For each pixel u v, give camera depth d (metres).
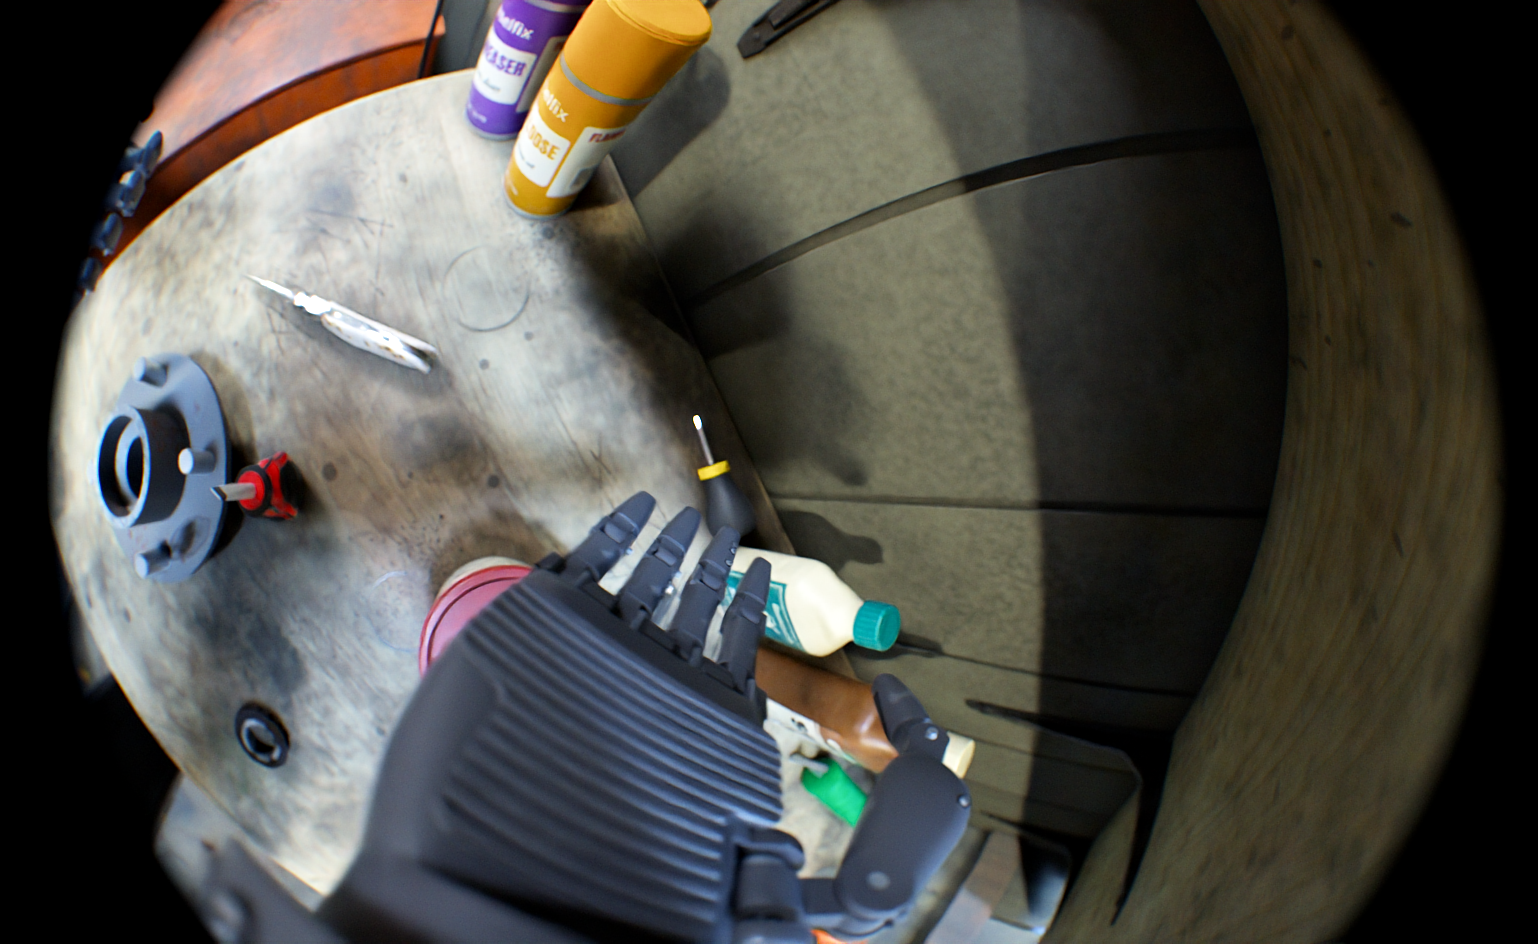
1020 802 0.499
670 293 0.342
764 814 0.063
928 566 0.346
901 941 0.503
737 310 0.319
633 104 0.161
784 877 0.052
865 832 0.064
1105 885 0.215
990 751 0.459
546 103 0.149
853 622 0.268
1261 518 0.135
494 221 0.227
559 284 0.272
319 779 0.116
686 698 0.083
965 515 0.292
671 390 0.347
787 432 0.365
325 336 0.151
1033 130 0.129
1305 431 0.084
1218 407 0.136
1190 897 0.061
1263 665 0.103
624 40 0.112
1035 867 0.533
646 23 0.106
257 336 0.109
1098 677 0.279
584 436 0.294
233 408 0.101
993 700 0.392
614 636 0.090
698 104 0.220
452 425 0.224
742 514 0.349
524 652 0.062
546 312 0.267
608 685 0.070
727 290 0.319
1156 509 0.192
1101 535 0.224
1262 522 0.135
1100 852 0.325
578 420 0.290
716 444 0.382
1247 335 0.108
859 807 0.477
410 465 0.203
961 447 0.264
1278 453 0.115
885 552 0.372
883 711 0.116
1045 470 0.231
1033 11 0.084
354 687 0.159
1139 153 0.105
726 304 0.322
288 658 0.124
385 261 0.174
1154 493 0.185
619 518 0.150
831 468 0.356
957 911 0.505
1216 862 0.060
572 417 0.287
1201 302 0.120
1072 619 0.271
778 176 0.228
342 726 0.144
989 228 0.176
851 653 0.527
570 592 0.094
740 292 0.306
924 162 0.174
